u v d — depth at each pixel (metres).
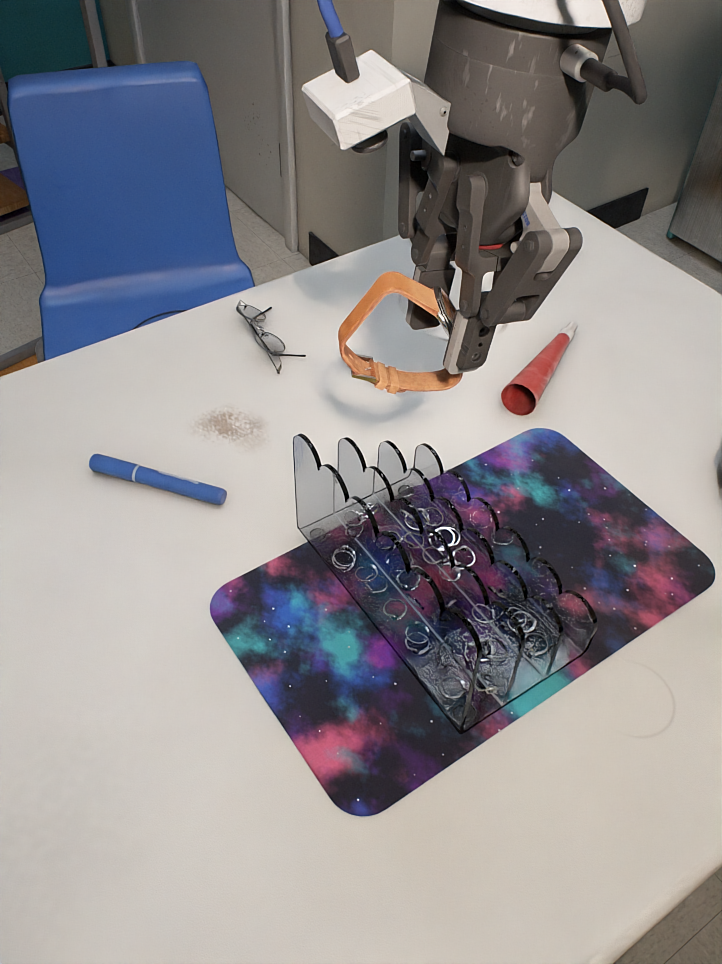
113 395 0.859
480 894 0.542
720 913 1.225
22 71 2.884
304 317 0.956
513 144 0.357
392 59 1.688
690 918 1.219
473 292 0.412
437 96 0.351
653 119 2.292
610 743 0.614
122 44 2.866
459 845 0.562
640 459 0.813
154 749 0.603
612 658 0.662
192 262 1.485
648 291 1.005
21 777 0.588
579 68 0.329
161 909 0.532
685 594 0.704
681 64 2.213
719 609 0.696
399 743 0.609
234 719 0.620
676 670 0.656
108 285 1.461
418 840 0.564
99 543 0.729
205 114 1.357
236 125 2.382
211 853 0.556
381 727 0.617
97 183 1.375
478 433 0.832
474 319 0.425
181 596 0.693
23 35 2.816
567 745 0.612
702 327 0.958
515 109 0.347
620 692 0.642
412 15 1.650
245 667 0.648
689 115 2.374
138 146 1.362
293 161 2.219
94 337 1.398
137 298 1.467
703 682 0.649
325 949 0.518
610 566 0.722
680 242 2.461
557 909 0.537
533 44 0.330
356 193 2.003
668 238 2.475
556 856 0.559
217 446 0.813
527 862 0.556
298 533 0.741
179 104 1.344
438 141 0.367
